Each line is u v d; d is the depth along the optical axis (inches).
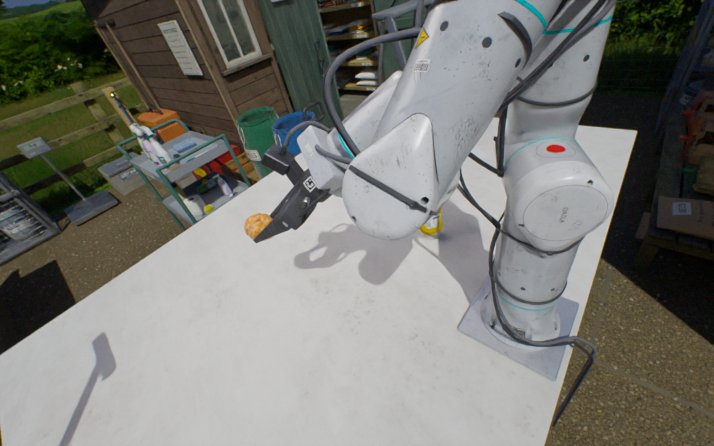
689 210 56.81
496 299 23.63
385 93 15.74
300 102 114.85
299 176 19.92
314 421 24.13
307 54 95.10
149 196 140.65
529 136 17.97
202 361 30.18
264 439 23.85
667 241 57.29
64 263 111.87
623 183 86.77
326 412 24.46
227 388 27.58
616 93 127.97
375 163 11.61
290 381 26.94
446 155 11.30
